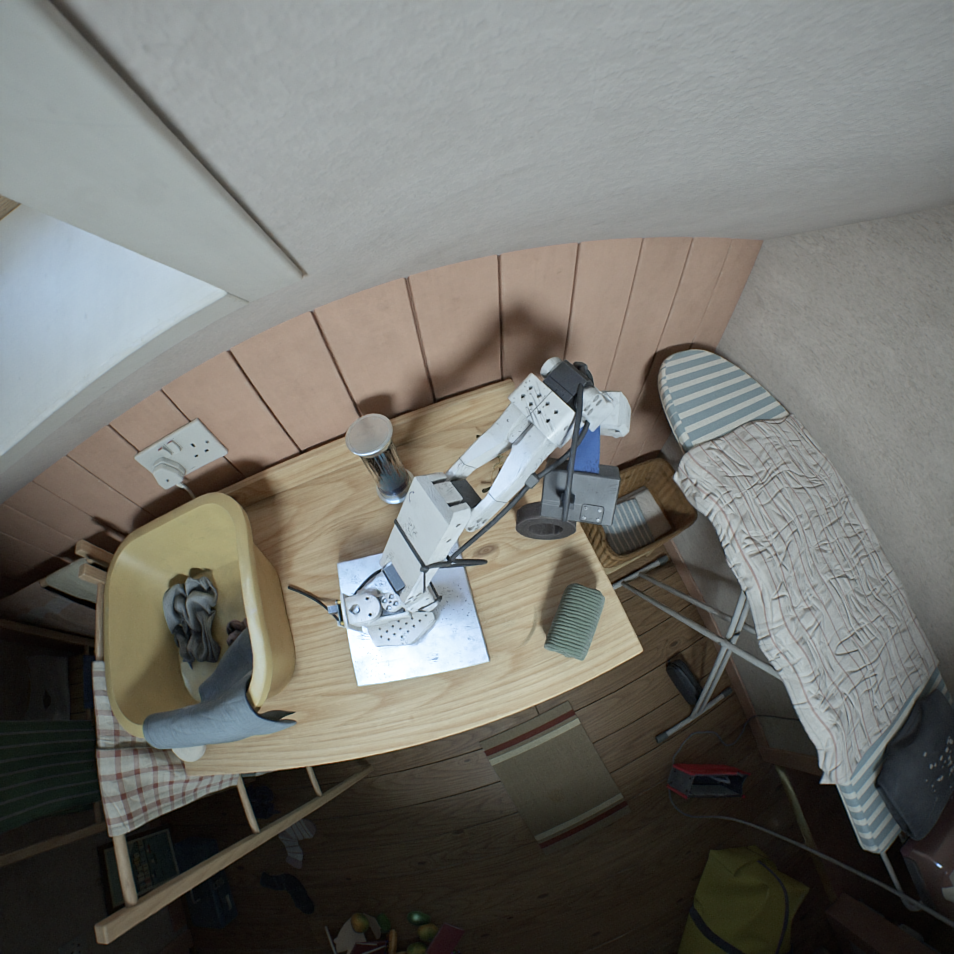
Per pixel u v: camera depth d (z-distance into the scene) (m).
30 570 0.404
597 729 1.058
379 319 0.437
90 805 0.332
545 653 0.448
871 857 0.497
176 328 0.190
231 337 0.323
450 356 0.540
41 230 0.112
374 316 0.430
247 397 0.436
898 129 0.077
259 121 0.068
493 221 0.276
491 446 0.306
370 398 0.546
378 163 0.128
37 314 0.131
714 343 0.775
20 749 0.251
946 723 0.215
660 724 1.037
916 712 0.258
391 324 0.451
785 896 0.404
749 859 0.583
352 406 0.544
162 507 0.506
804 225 0.357
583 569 0.503
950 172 0.102
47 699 0.500
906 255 0.255
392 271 0.353
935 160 0.094
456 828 0.881
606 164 0.180
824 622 0.383
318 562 0.523
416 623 0.448
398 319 0.449
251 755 0.362
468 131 0.120
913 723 0.250
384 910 0.673
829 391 0.510
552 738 1.051
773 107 0.090
